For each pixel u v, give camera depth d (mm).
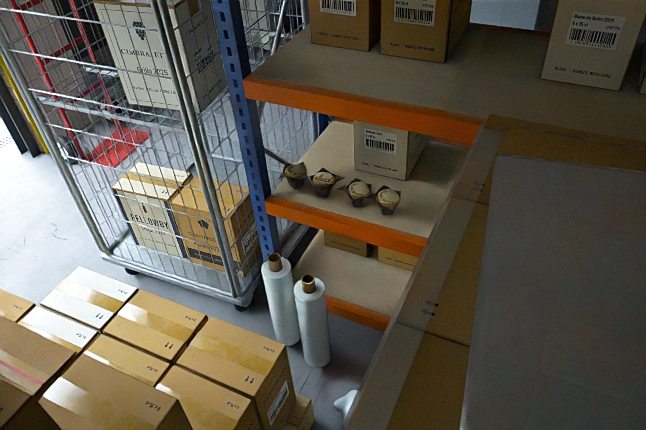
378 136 1809
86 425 1036
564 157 1000
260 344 1549
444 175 1899
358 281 2162
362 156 1897
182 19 1459
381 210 1734
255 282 2130
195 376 1482
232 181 2633
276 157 1894
